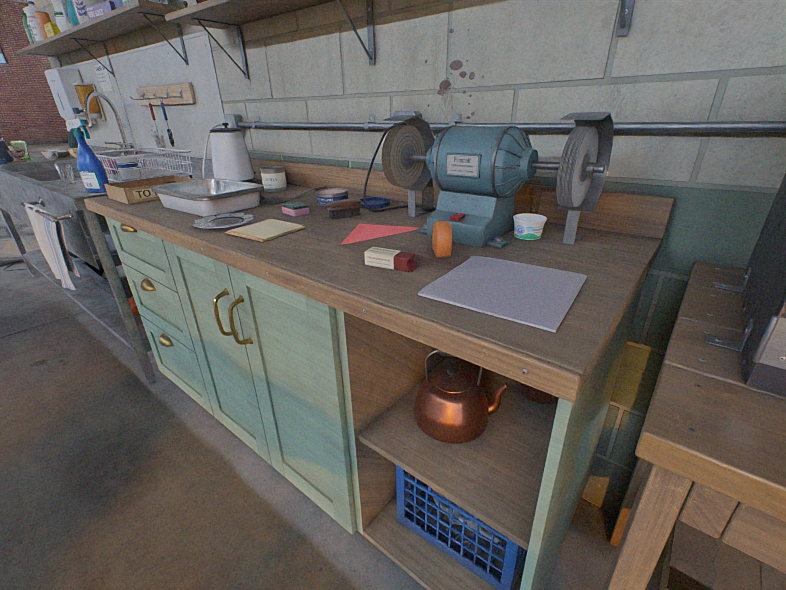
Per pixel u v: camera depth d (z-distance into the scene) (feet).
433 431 2.949
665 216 2.788
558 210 3.234
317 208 4.006
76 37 7.090
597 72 2.803
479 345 1.670
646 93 2.675
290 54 4.609
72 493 4.422
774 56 2.267
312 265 2.527
